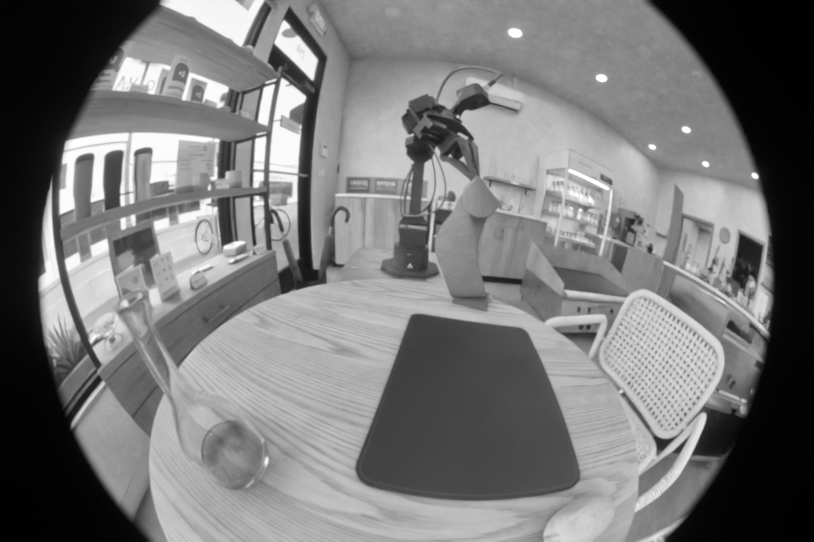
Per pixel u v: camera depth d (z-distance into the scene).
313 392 0.184
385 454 0.131
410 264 0.699
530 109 2.103
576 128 2.104
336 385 0.198
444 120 0.285
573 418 0.150
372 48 1.663
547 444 0.127
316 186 2.047
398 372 0.222
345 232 2.455
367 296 0.394
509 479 0.103
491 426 0.156
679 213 0.942
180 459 0.058
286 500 0.077
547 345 0.278
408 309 0.363
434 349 0.263
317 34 0.978
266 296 0.919
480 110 2.194
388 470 0.117
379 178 2.590
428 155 0.659
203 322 0.500
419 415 0.170
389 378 0.212
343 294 0.393
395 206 2.336
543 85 1.822
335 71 1.647
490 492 0.096
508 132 2.287
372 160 2.516
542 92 1.951
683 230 1.722
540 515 0.066
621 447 0.091
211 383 0.151
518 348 0.268
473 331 0.306
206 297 0.519
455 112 0.293
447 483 0.107
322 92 1.571
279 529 0.052
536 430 0.144
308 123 1.645
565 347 0.270
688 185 1.229
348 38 1.395
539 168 2.396
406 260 0.694
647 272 2.291
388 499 0.096
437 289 0.450
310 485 0.095
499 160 2.454
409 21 1.125
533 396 0.185
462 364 0.239
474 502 0.092
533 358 0.246
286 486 0.088
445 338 0.287
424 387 0.204
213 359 0.182
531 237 2.316
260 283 0.863
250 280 0.784
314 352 0.239
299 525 0.061
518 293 2.333
